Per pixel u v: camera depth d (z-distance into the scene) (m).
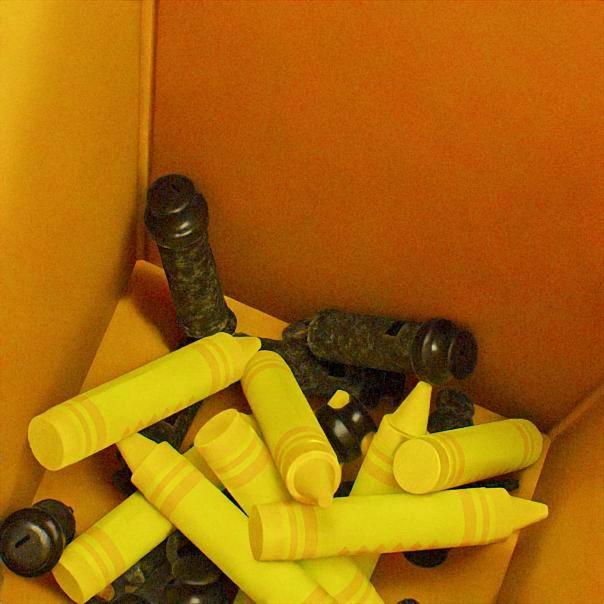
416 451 0.446
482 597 0.509
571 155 0.346
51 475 0.505
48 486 0.503
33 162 0.310
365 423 0.472
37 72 0.283
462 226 0.404
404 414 0.466
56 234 0.365
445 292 0.450
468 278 0.434
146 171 0.456
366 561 0.476
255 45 0.358
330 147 0.392
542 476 0.516
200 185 0.450
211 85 0.387
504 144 0.354
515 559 0.504
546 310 0.432
